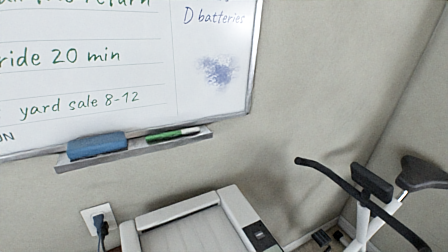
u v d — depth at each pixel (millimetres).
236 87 604
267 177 928
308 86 764
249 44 556
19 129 407
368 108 1061
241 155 774
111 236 667
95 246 656
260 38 575
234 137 712
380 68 933
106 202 596
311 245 1576
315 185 1208
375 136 1276
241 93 623
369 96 1007
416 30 923
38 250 566
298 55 669
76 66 402
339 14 666
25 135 416
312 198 1279
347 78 853
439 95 1036
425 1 851
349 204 1623
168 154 618
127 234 539
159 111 529
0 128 391
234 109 640
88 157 441
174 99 532
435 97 1051
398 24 839
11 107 384
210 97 579
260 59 608
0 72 353
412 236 600
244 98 638
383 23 791
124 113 489
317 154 1041
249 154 793
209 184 769
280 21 578
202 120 595
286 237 1393
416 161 1016
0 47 337
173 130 568
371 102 1045
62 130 444
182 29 460
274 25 575
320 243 1197
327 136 1002
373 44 825
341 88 867
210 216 632
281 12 566
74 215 568
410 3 810
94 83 431
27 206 496
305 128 883
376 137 1291
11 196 467
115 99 465
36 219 522
